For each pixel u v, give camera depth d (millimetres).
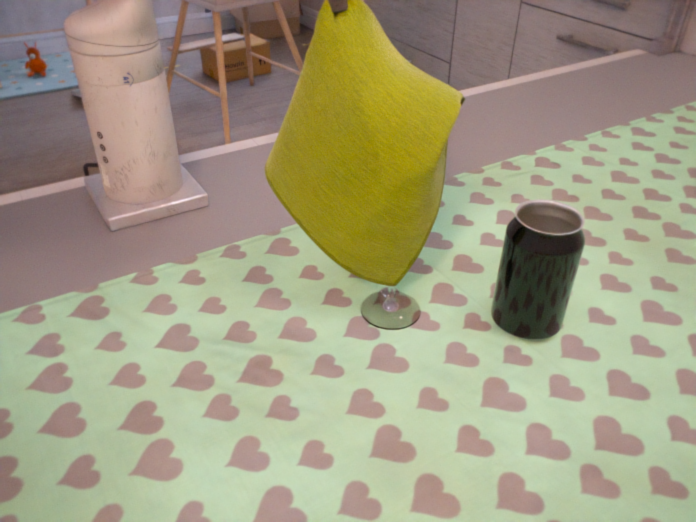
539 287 529
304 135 508
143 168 710
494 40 2113
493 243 705
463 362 550
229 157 874
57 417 494
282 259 673
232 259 672
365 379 531
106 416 495
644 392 525
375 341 570
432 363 548
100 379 528
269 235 712
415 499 439
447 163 869
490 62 2159
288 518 426
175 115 3040
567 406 511
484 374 538
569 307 614
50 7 3653
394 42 2587
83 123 2943
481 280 648
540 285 527
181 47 2976
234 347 561
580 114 1019
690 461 469
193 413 499
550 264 514
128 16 618
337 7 452
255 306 608
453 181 824
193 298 617
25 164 2594
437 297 624
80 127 2905
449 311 606
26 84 3300
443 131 457
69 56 3684
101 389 518
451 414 502
